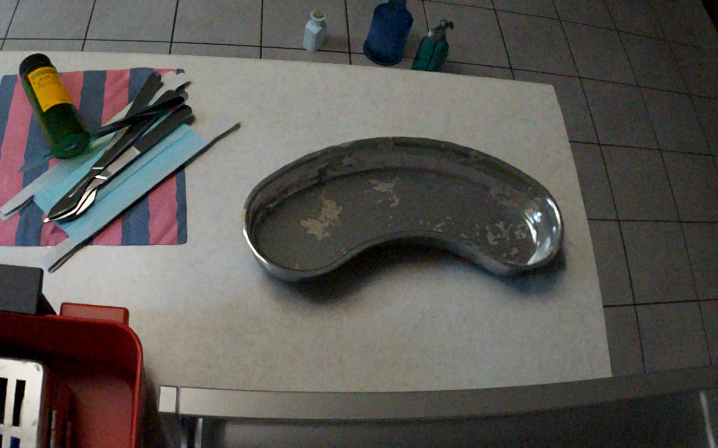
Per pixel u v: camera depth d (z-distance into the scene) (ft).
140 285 1.521
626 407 0.922
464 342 1.486
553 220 1.556
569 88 5.850
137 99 1.760
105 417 1.338
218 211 1.636
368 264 1.583
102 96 1.797
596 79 5.958
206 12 6.023
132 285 1.520
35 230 1.572
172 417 0.794
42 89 1.655
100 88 1.810
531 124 1.842
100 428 1.324
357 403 0.795
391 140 1.630
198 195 1.656
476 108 1.858
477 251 1.517
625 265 4.874
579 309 1.538
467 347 1.479
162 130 1.709
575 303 1.547
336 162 1.646
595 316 1.528
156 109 1.719
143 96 1.766
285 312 1.508
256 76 1.866
